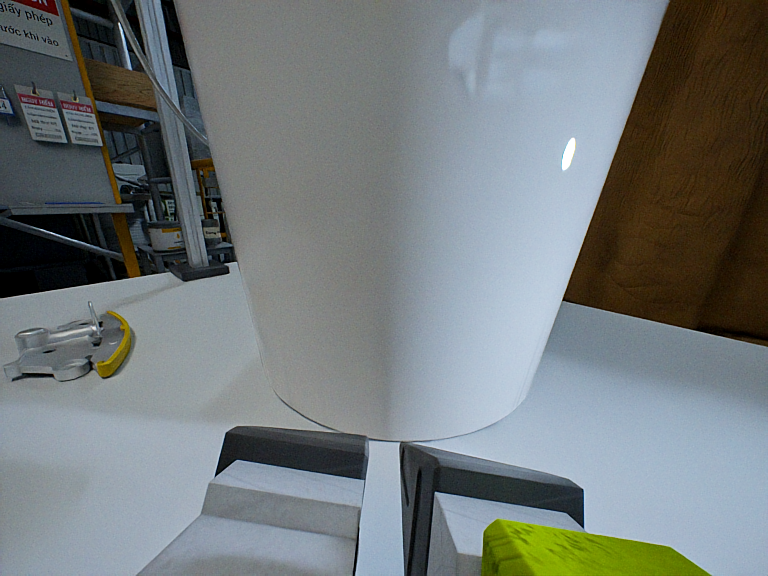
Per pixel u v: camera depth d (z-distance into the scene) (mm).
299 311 120
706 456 135
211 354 207
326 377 129
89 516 103
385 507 109
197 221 378
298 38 79
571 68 83
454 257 99
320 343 122
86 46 3475
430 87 78
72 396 162
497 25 73
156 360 198
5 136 840
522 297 115
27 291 5277
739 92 428
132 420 146
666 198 491
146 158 1716
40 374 180
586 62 84
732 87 430
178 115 147
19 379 174
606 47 85
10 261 1539
